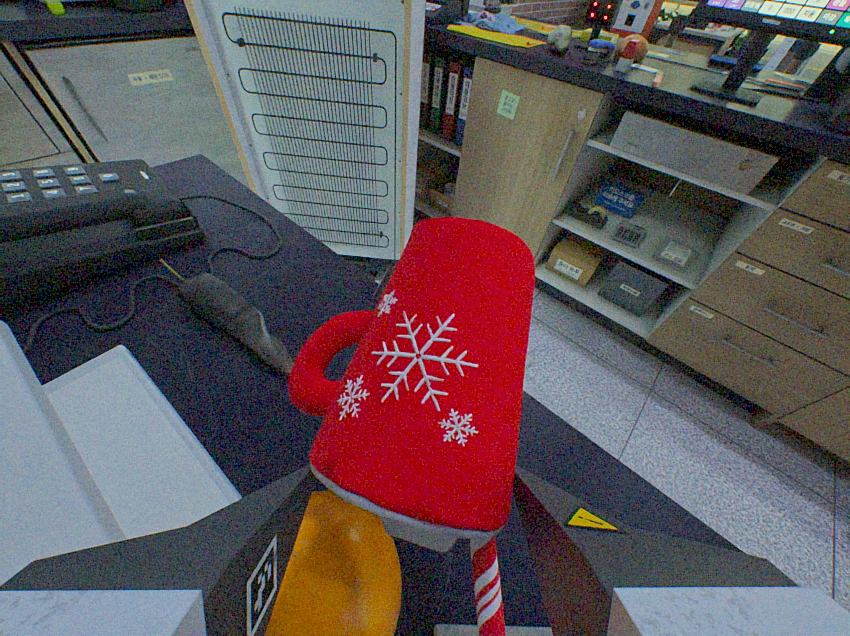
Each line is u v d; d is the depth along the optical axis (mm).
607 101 1058
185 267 321
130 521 176
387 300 112
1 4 948
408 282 109
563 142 1153
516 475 112
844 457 1102
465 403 92
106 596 54
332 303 306
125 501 181
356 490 85
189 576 60
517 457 228
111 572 60
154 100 1162
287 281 320
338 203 1208
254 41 860
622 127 1032
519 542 195
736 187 932
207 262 325
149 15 1019
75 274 286
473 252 107
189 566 62
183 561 63
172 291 300
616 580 61
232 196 407
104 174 351
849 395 1003
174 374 248
